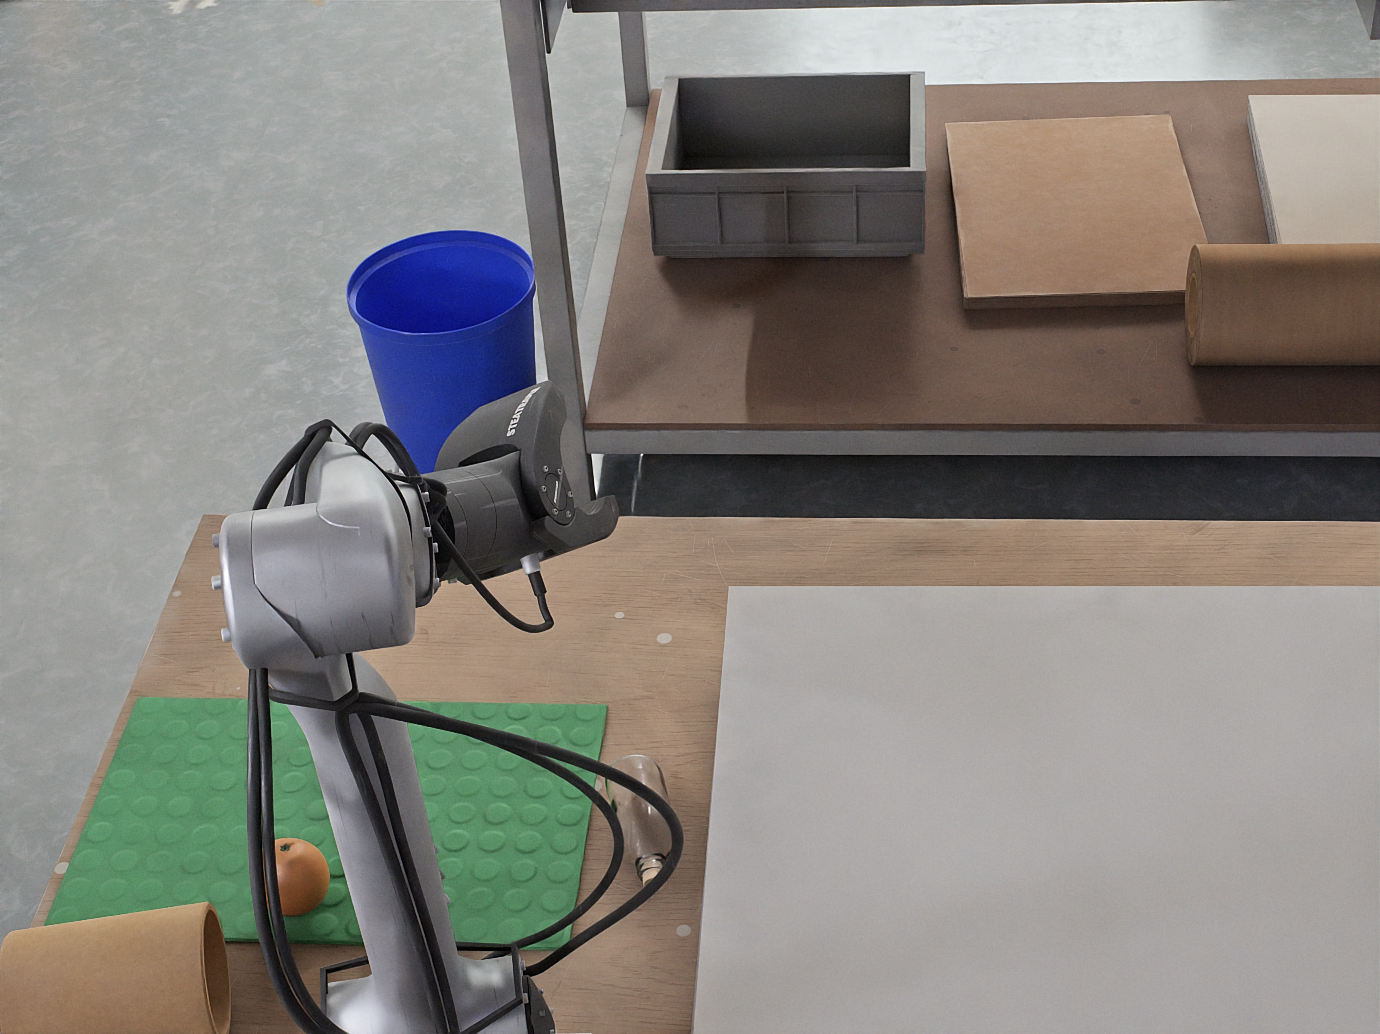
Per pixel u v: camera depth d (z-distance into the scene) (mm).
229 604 833
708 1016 1155
